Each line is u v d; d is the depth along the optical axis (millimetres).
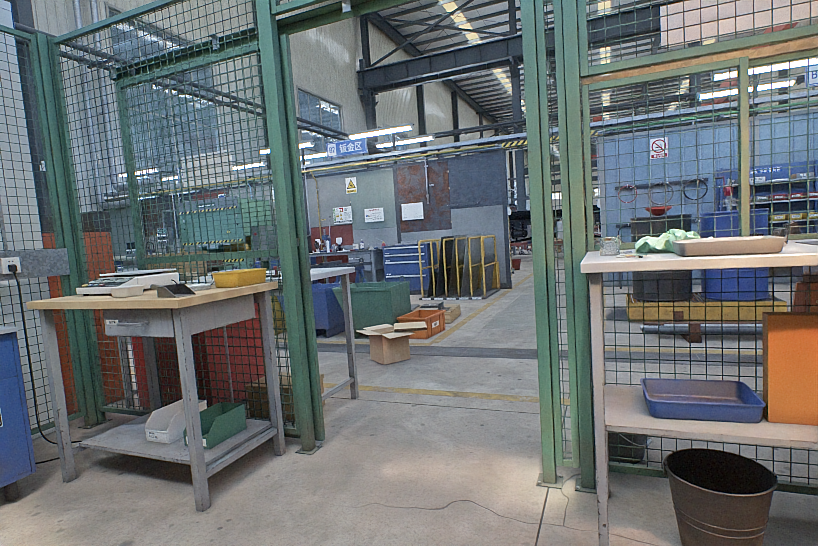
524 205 22443
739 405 1359
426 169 8648
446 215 8640
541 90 1804
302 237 2362
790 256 1153
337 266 6728
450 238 7835
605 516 1430
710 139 6980
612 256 1490
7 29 2636
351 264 6736
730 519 1363
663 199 7298
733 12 1587
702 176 7069
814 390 1314
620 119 7353
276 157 2285
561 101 1781
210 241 9390
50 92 2823
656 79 1661
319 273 2749
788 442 1256
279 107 2259
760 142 6754
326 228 9641
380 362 4002
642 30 19633
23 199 2829
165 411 2373
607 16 19925
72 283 2907
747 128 1573
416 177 8781
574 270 1820
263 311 2323
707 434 1327
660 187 7296
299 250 2377
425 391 3209
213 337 2678
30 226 2859
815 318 1296
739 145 1598
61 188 2865
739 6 1580
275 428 2360
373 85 24310
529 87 1809
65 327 3148
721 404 1374
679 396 1602
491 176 8252
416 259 8339
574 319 1852
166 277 2400
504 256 8318
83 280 2946
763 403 1356
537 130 1815
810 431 1293
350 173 9291
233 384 3098
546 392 1912
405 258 8417
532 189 1846
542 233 1850
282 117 2278
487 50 22038
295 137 2319
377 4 2127
